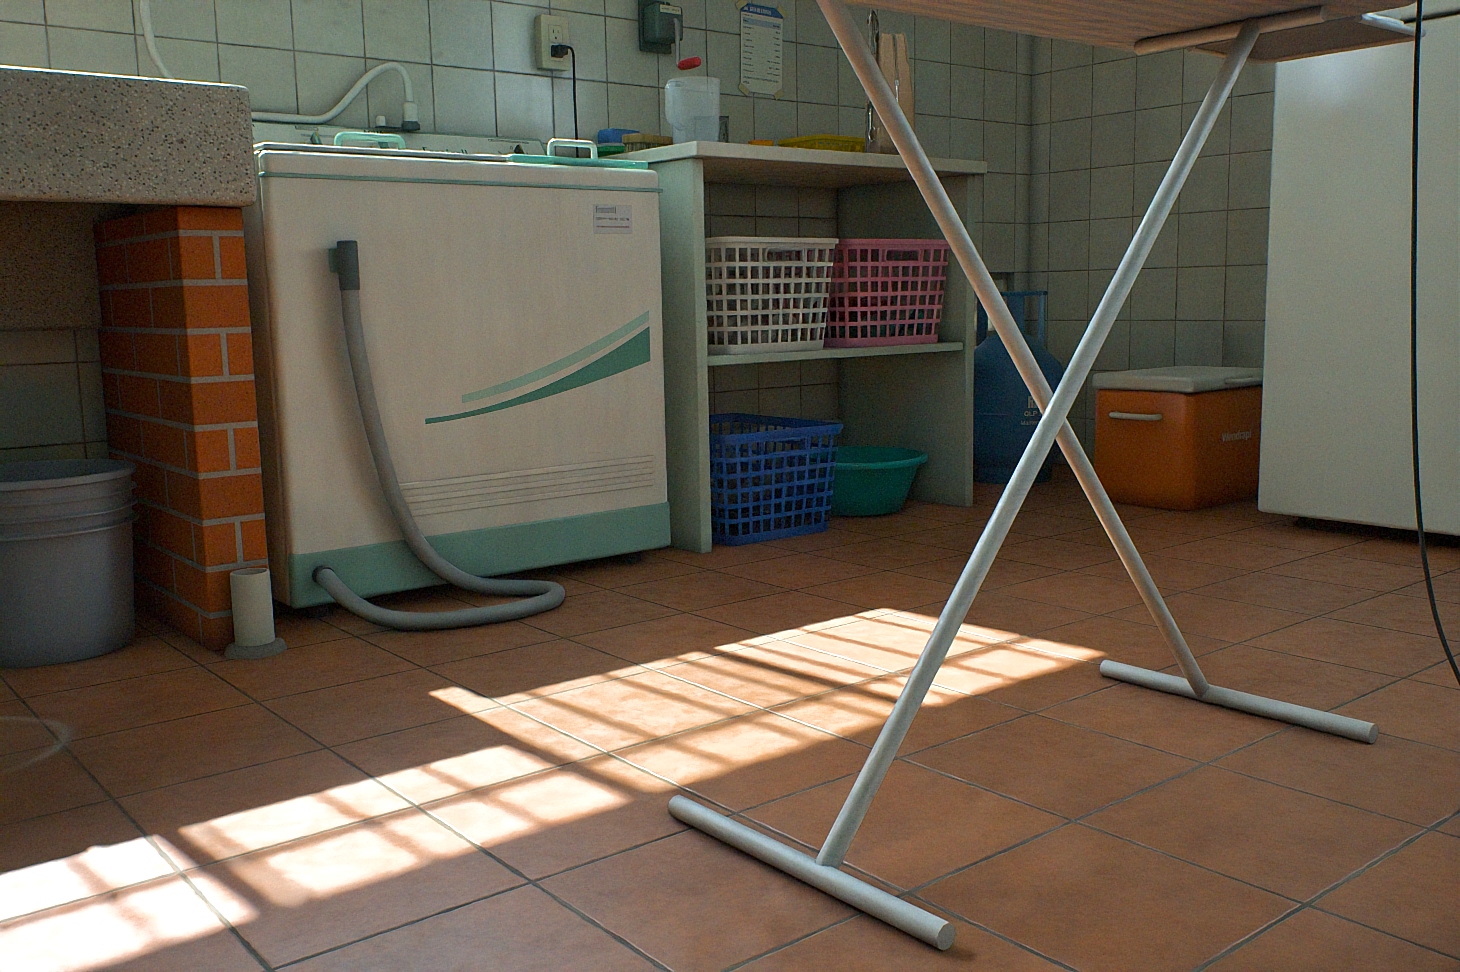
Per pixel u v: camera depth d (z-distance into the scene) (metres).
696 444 2.770
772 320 2.989
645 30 3.098
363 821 1.395
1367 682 1.807
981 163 3.186
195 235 2.005
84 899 1.225
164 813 1.428
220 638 2.092
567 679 1.899
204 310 2.025
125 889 1.244
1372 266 2.688
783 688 1.834
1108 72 3.815
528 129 2.956
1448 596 2.288
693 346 2.741
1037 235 4.074
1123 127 3.796
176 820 1.408
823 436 3.604
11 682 1.942
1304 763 1.507
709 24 3.242
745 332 2.867
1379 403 2.707
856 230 3.519
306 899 1.215
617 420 2.609
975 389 3.696
